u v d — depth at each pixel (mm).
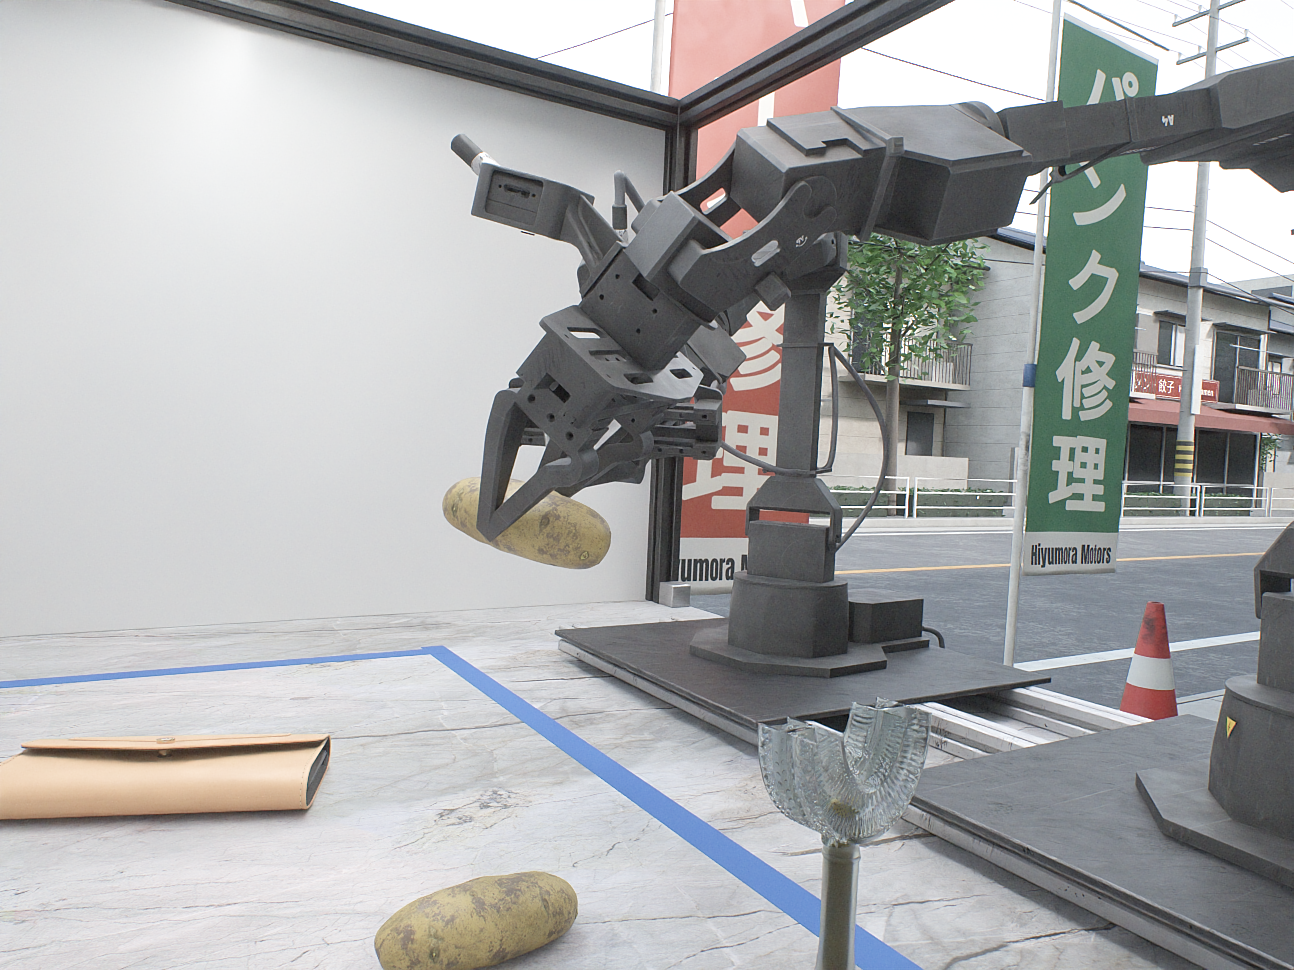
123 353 1098
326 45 1198
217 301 1148
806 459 962
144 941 443
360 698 866
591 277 421
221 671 943
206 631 1127
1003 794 588
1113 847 513
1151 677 2688
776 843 583
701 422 580
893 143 367
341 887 503
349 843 557
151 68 1097
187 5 1109
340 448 1236
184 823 576
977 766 640
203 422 1147
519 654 1074
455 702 866
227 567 1171
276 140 1173
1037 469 2435
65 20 1051
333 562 1239
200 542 1153
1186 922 436
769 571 976
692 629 1085
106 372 1090
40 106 1043
